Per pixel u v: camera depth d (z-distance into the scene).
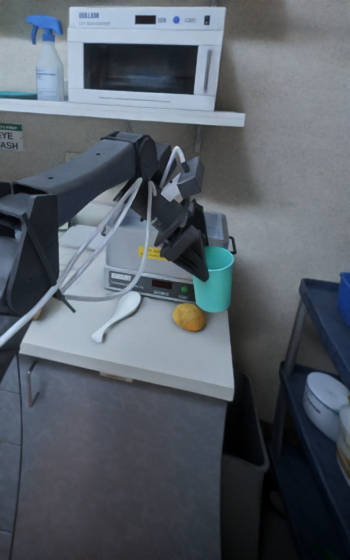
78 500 0.796
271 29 0.912
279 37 0.914
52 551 0.841
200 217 0.583
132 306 0.774
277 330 1.205
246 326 1.228
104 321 0.727
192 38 0.697
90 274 0.903
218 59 0.699
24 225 0.295
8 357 0.314
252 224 1.099
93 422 0.722
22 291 0.305
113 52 0.952
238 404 1.276
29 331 0.686
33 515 0.836
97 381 0.681
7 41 1.085
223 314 0.769
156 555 0.770
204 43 0.695
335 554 1.087
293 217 1.062
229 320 1.236
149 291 0.802
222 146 1.040
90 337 0.679
